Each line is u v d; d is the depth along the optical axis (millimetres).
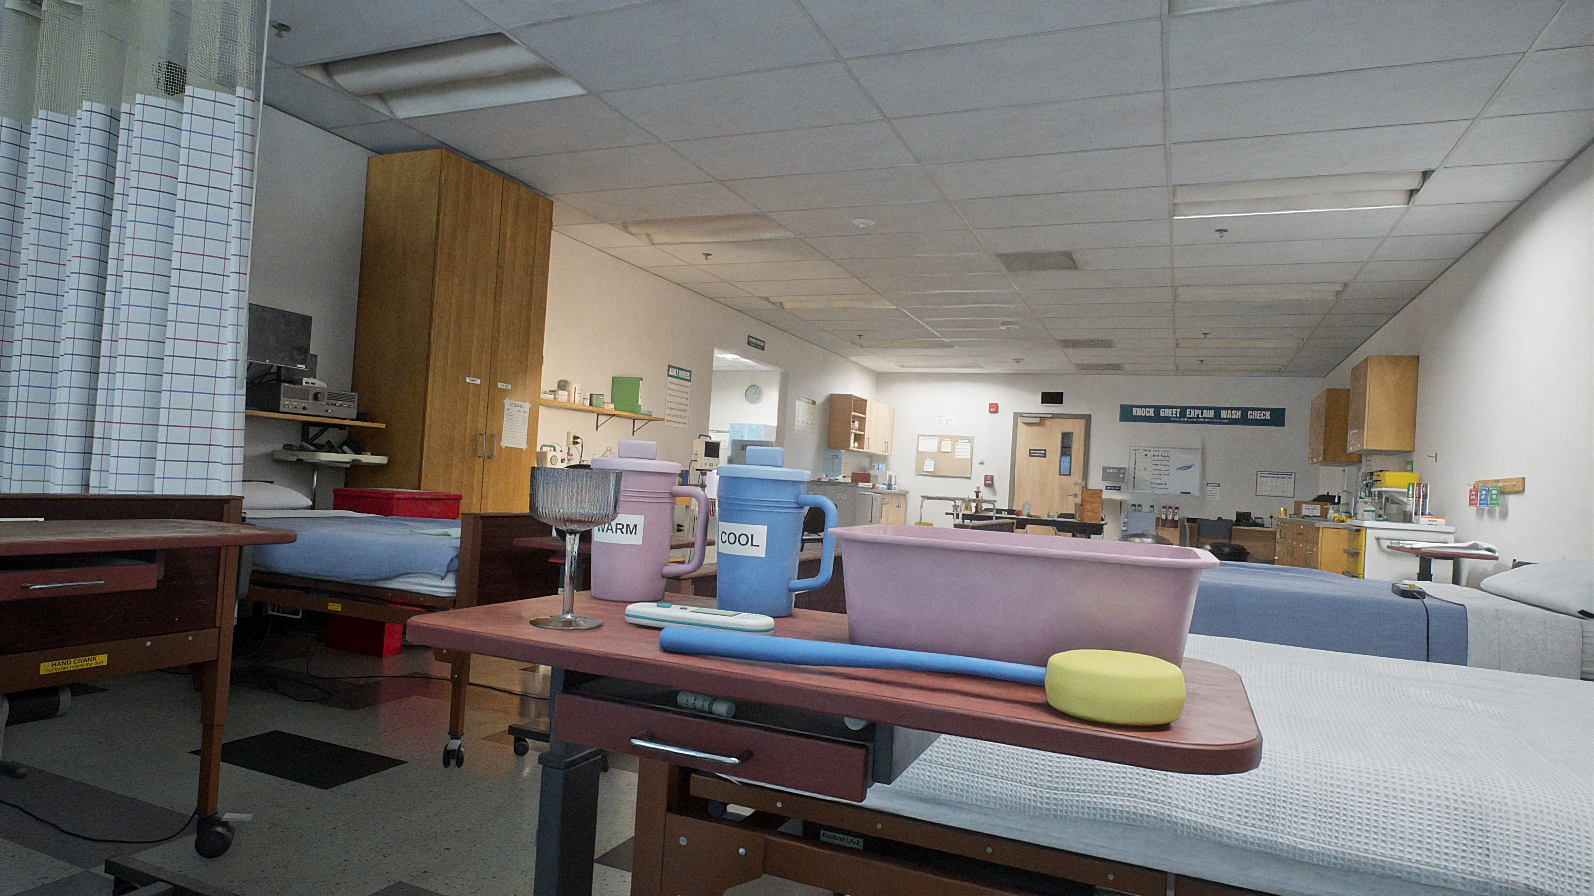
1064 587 733
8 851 2072
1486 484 5077
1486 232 5297
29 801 2359
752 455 1061
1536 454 4428
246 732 3039
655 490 1075
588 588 3418
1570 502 4013
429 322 4851
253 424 4539
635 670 761
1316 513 9163
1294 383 11471
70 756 2708
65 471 3188
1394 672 1490
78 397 3203
